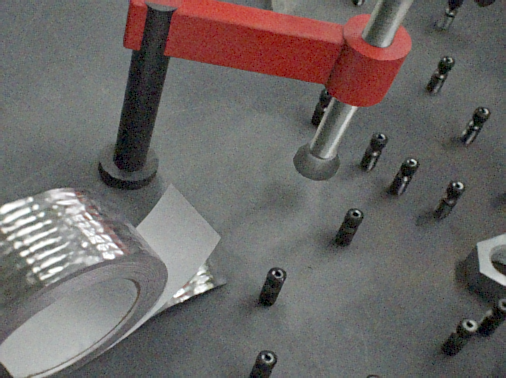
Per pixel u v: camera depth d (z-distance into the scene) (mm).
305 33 380
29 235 334
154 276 372
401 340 435
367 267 458
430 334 440
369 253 463
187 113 501
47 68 504
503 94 550
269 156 491
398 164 503
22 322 332
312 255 457
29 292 323
